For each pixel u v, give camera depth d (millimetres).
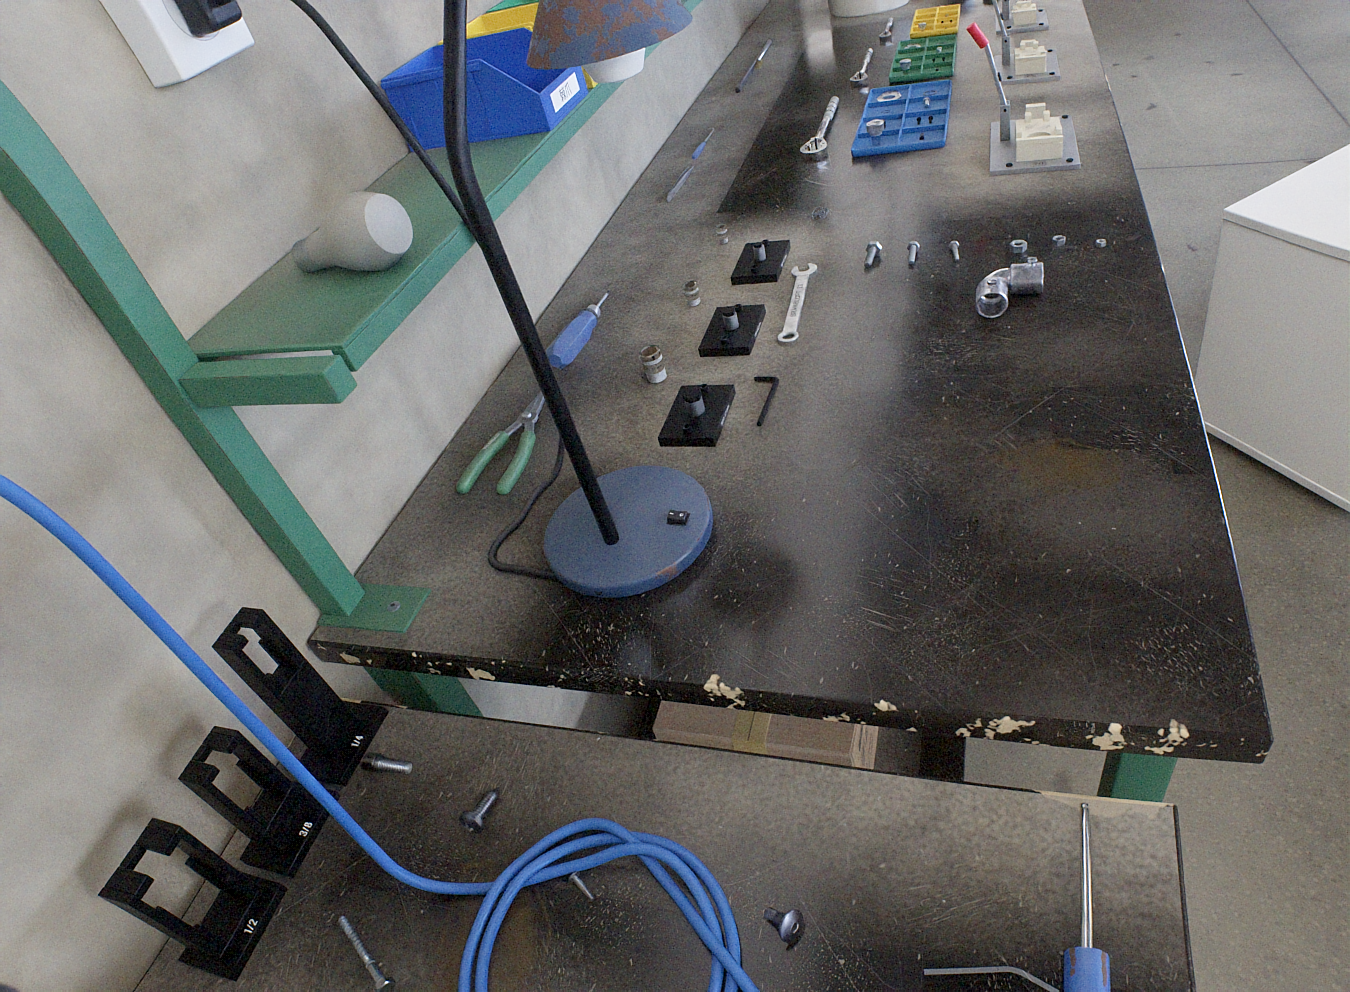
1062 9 1621
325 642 737
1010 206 1048
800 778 596
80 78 536
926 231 1048
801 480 755
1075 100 1259
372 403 820
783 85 1603
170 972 585
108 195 557
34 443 517
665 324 1022
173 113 601
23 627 513
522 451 864
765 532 716
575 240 1205
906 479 726
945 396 799
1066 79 1330
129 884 515
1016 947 484
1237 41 3521
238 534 676
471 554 781
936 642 596
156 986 580
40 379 519
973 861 528
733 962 501
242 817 594
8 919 513
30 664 517
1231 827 1227
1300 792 1239
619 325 1046
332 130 757
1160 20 3926
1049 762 1378
